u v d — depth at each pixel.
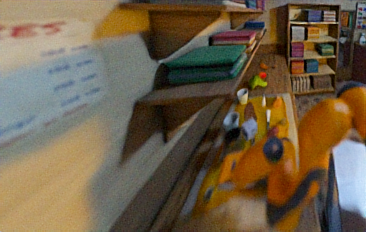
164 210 0.408
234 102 0.891
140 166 0.353
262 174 0.330
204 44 0.669
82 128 0.248
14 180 0.184
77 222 0.241
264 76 1.221
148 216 0.374
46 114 0.208
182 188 0.459
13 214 0.183
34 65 0.198
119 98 0.306
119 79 0.307
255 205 0.417
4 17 0.177
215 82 0.435
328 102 0.334
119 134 0.306
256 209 0.408
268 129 0.685
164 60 0.430
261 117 0.763
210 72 0.441
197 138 0.607
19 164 0.187
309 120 0.329
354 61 2.220
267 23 1.934
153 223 0.383
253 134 0.649
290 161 0.374
